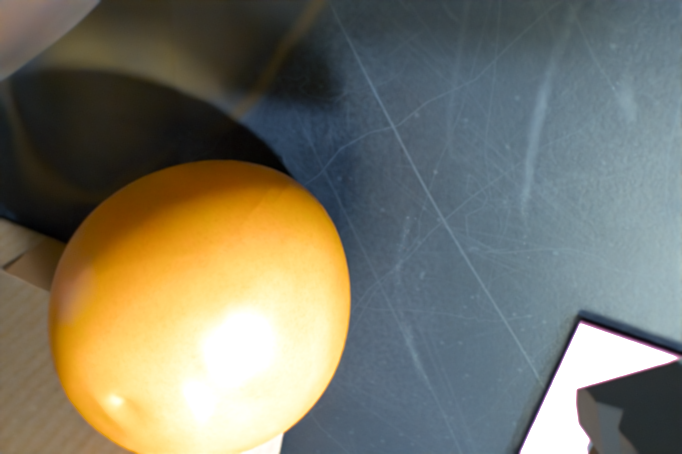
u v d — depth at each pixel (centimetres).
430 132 14.3
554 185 14.1
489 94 13.6
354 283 16.7
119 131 16.5
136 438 12.9
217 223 12.3
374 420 18.6
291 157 15.6
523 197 14.4
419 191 15.0
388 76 14.0
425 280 16.1
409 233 15.6
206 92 15.4
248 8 14.2
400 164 14.9
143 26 15.0
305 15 13.9
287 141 15.4
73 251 13.1
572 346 15.5
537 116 13.5
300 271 12.6
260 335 12.2
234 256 12.1
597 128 13.3
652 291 14.6
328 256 13.3
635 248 14.2
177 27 14.8
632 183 13.6
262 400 12.6
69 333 12.6
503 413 17.2
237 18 14.3
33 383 15.4
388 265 16.2
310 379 13.1
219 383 12.2
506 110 13.7
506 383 16.8
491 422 17.5
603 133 13.3
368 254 16.2
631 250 14.3
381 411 18.4
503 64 13.3
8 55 6.0
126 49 15.5
